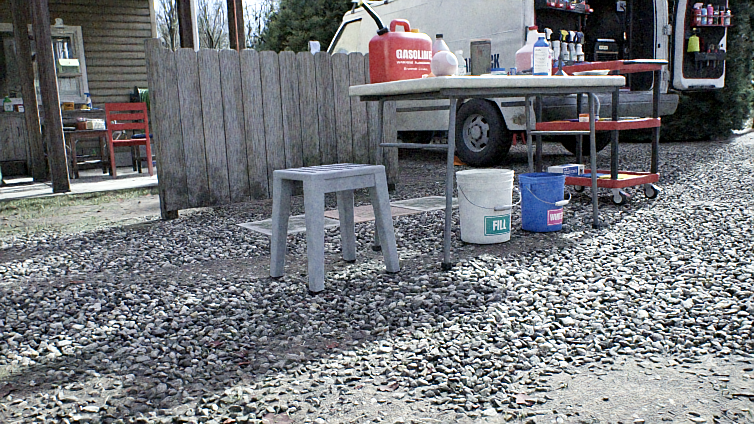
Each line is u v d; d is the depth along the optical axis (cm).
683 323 172.4
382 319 187.8
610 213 351.4
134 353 168.2
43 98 575.9
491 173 301.1
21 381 152.3
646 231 298.1
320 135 449.1
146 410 135.5
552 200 301.2
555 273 232.2
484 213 280.4
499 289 213.9
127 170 850.4
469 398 132.4
